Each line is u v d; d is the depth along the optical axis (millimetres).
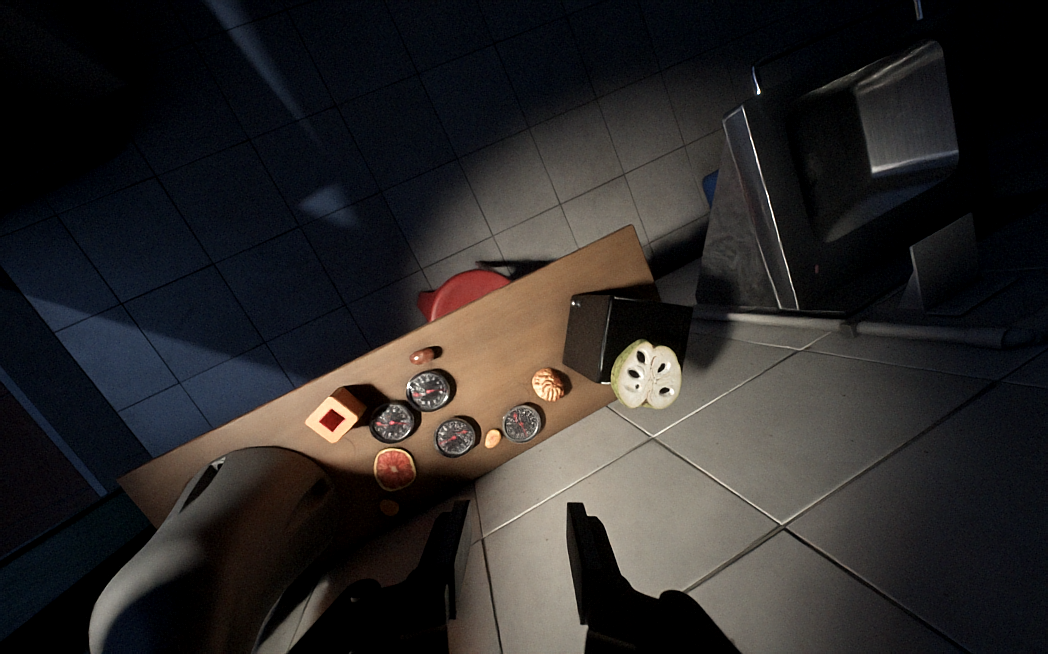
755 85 594
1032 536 242
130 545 636
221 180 1151
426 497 608
